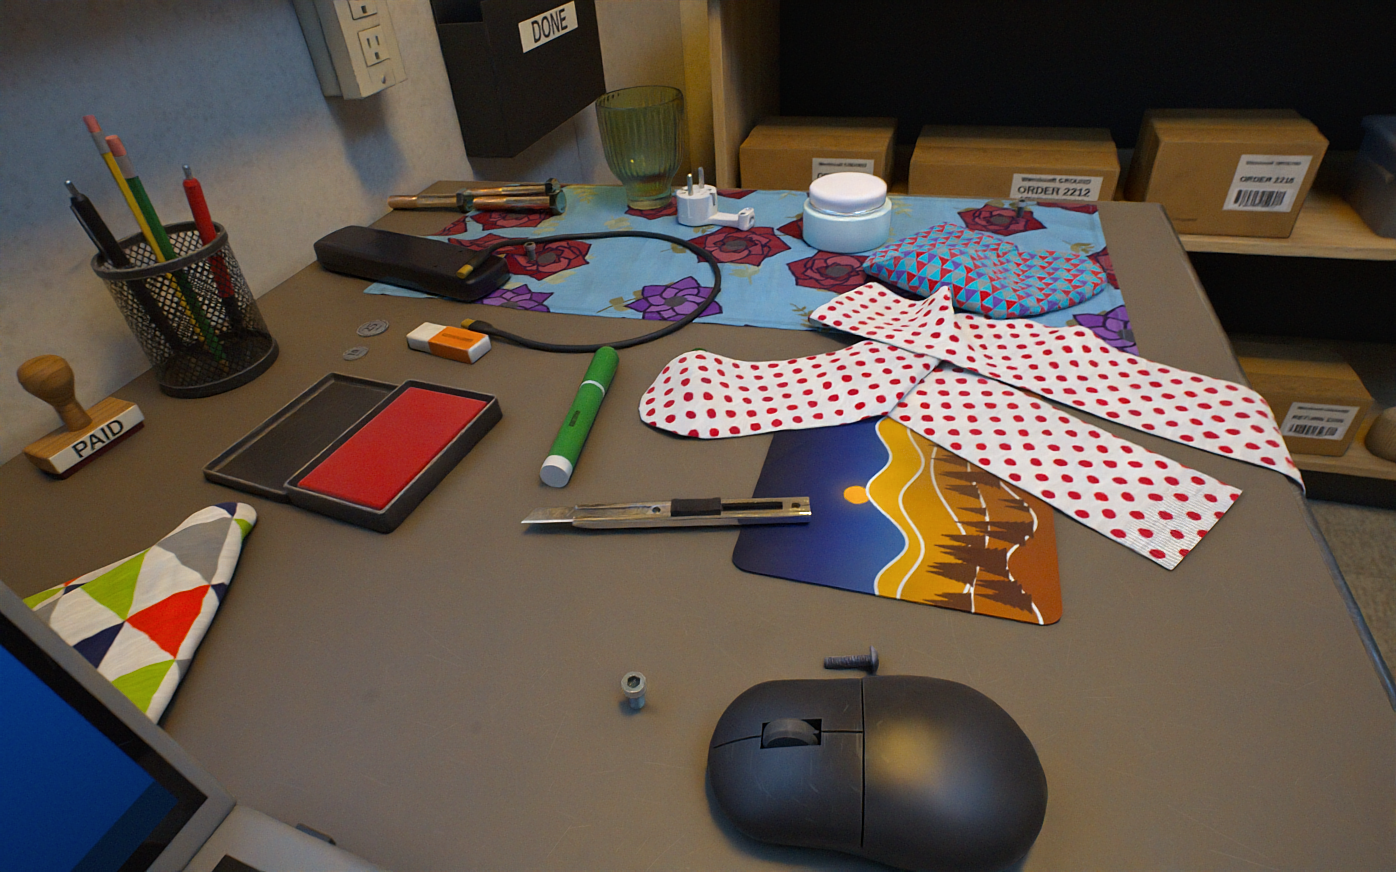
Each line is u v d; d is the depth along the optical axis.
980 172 1.168
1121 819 0.252
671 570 0.359
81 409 0.466
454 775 0.284
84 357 0.527
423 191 0.840
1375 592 1.177
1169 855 0.242
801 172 1.253
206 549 0.367
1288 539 0.342
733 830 0.260
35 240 0.489
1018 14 1.377
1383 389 1.389
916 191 1.219
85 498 0.441
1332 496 1.330
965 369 0.466
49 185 0.493
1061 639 0.310
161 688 0.312
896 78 1.502
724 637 0.325
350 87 0.687
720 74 1.176
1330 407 1.211
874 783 0.235
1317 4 1.241
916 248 0.597
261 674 0.329
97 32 0.510
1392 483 1.284
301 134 0.686
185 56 0.572
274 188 0.665
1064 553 0.347
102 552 0.401
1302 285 1.492
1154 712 0.281
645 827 0.263
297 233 0.695
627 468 0.422
